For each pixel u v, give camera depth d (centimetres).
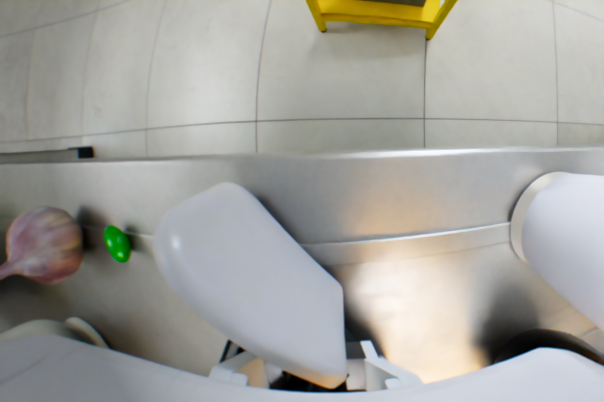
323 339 6.5
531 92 116.6
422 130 96.7
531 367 7.4
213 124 60.8
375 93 88.2
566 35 124.4
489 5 105.0
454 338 15.3
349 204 12.3
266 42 68.2
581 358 7.9
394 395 5.0
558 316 19.4
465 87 103.0
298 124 76.7
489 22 105.6
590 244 9.6
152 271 5.6
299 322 6.2
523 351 14.0
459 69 101.4
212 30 55.8
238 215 7.1
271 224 9.2
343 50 81.7
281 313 5.7
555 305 19.0
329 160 11.7
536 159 17.1
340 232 12.1
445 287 14.8
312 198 11.4
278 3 68.0
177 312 6.3
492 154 15.7
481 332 16.2
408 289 13.8
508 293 16.9
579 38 128.5
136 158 5.7
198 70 55.0
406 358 13.8
